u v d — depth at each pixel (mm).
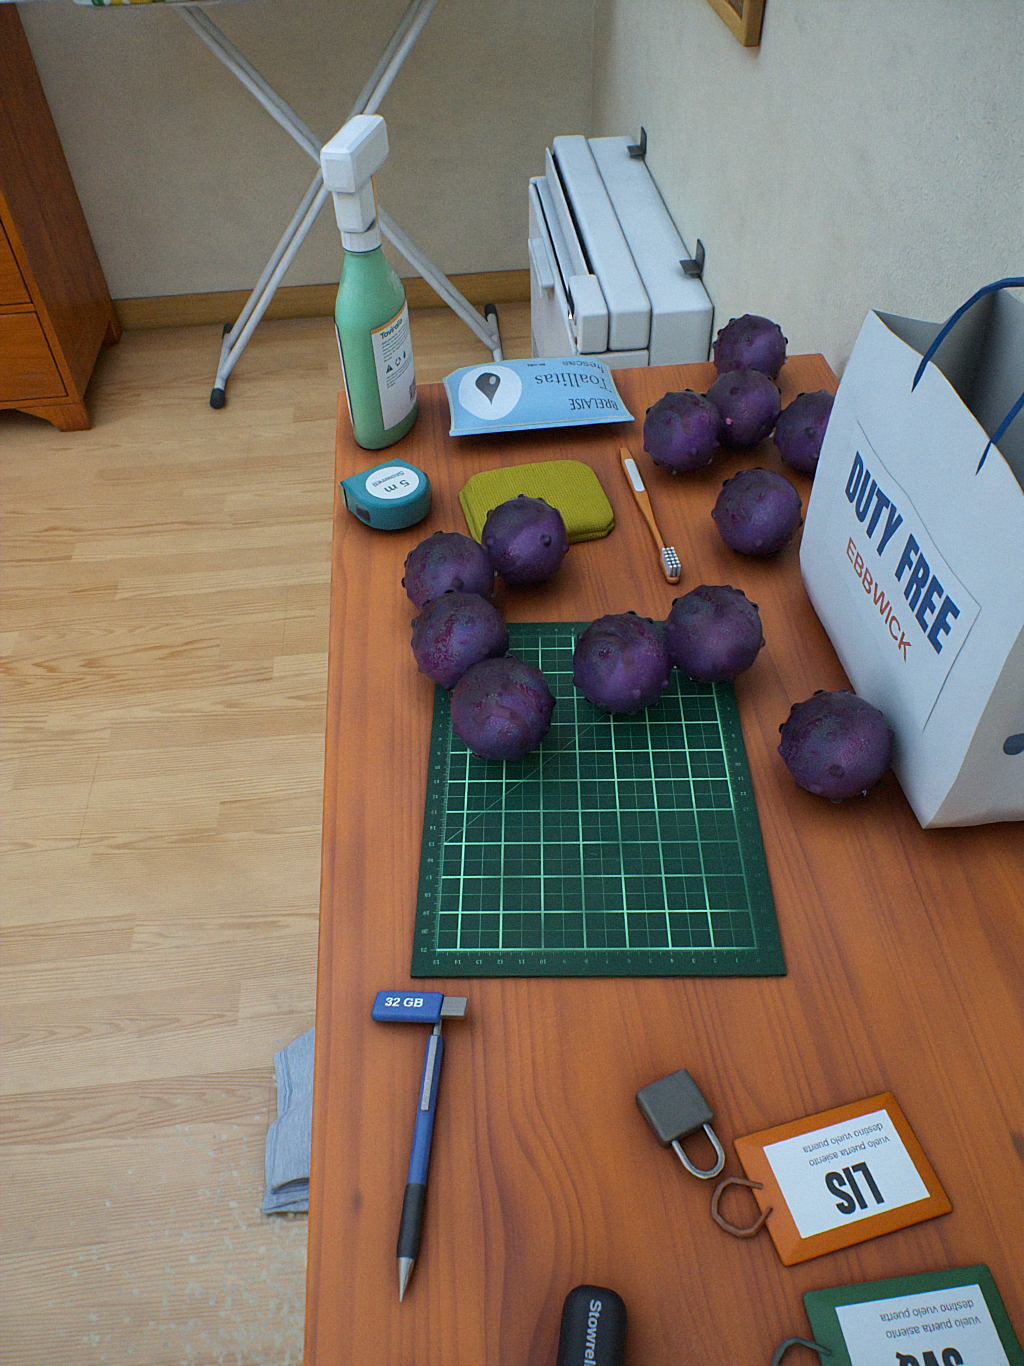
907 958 618
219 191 2544
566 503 908
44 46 2290
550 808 697
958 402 576
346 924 645
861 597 705
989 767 635
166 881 1586
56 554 2133
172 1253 1232
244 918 1539
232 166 2505
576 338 1588
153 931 1528
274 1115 1340
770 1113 559
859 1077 571
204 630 1965
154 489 2277
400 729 753
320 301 2754
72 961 1499
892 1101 557
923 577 619
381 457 986
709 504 922
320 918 649
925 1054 578
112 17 2263
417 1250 513
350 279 895
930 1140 547
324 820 700
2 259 2145
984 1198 527
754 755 727
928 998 601
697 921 636
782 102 1198
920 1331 485
